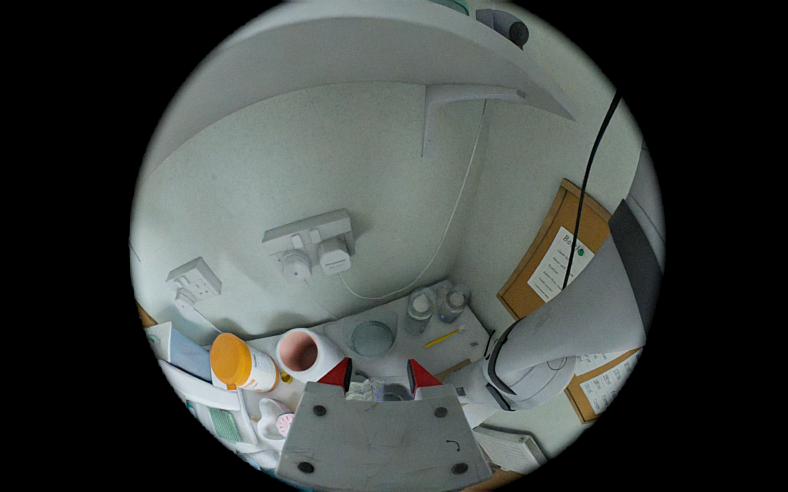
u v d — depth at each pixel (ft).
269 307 1.173
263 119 0.482
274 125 0.526
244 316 1.101
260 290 1.031
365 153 0.807
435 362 1.281
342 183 0.861
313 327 1.476
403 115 0.742
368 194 0.968
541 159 0.728
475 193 1.333
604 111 0.217
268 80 0.220
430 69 0.335
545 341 0.270
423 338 1.452
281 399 0.887
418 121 0.791
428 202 1.192
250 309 1.089
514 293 1.145
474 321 1.553
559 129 0.535
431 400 0.210
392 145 0.834
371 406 0.195
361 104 0.634
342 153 0.759
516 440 0.768
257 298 1.060
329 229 0.875
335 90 0.543
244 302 1.018
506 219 1.131
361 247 1.200
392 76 0.468
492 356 0.477
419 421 0.167
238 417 0.511
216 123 0.353
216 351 0.661
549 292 0.840
